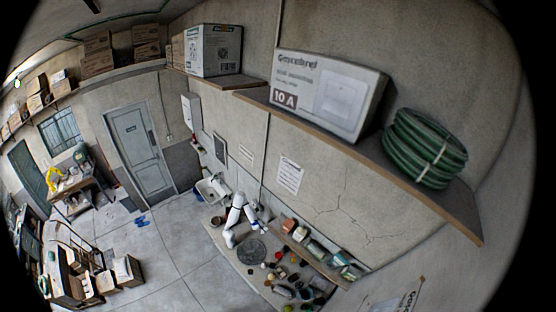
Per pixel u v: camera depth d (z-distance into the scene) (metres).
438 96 0.348
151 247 1.865
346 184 0.809
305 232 1.092
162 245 1.953
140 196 2.187
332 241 1.037
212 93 1.567
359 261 0.881
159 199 2.588
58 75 0.804
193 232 2.276
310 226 1.153
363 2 0.401
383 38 0.426
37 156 0.814
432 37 0.274
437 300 0.142
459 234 0.253
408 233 0.571
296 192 1.147
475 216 0.174
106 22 0.812
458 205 0.225
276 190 1.332
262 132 1.191
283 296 1.085
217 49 0.877
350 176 0.776
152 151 2.122
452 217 0.201
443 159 0.228
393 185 0.602
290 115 0.539
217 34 0.816
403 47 0.384
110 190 2.475
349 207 0.838
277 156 1.163
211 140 2.003
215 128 1.801
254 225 1.288
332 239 1.030
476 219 0.164
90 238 1.471
